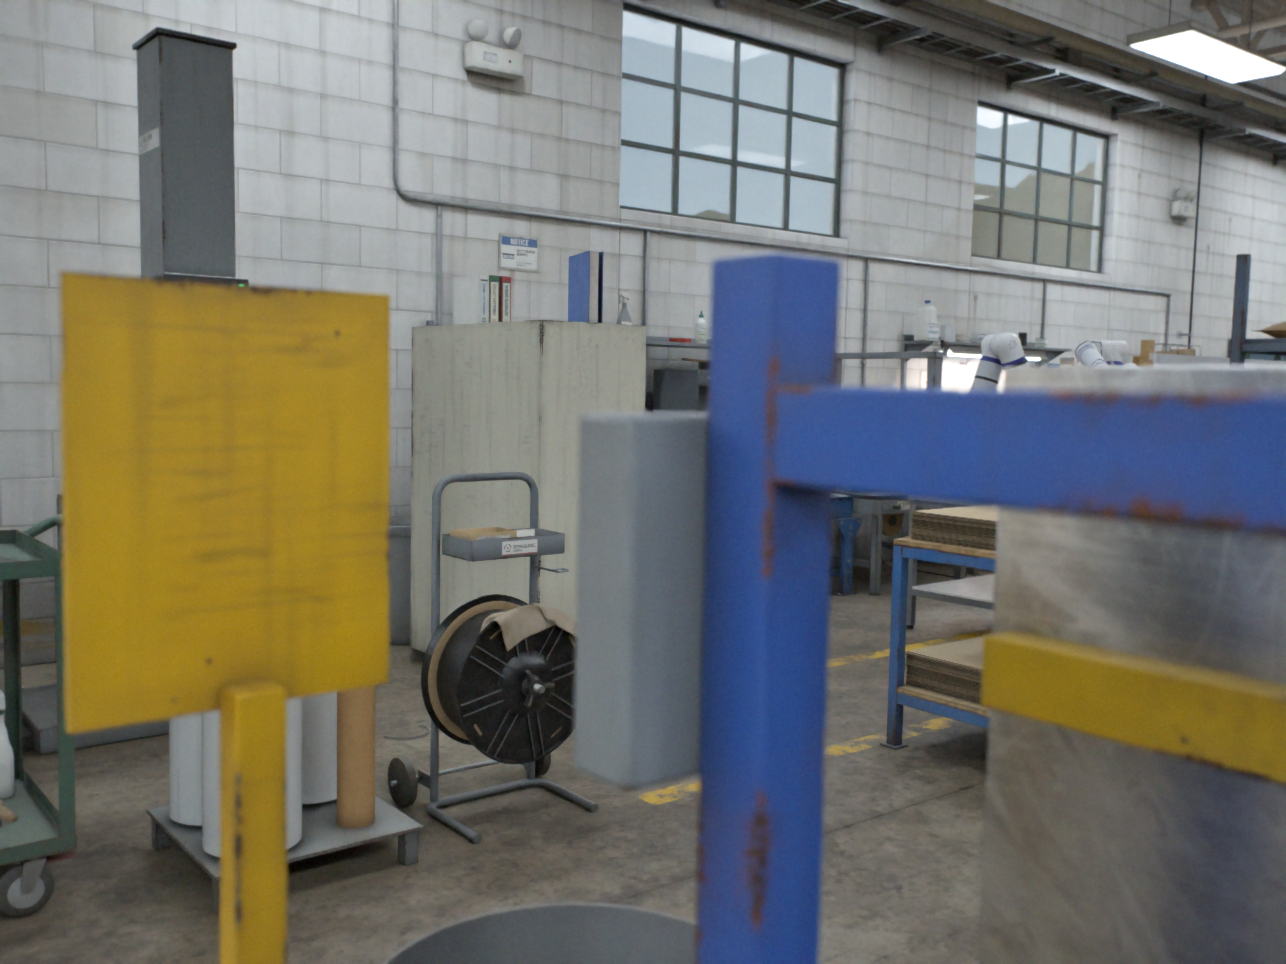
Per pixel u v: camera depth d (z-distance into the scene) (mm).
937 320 8786
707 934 770
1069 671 900
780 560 721
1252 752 796
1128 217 10325
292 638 943
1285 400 478
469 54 6107
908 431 626
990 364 6418
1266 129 10965
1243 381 833
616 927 1529
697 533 757
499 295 6052
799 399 688
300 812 2920
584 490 758
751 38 7535
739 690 737
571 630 3403
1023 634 964
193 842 2932
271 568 928
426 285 6125
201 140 4214
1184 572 870
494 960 1505
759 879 731
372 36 5842
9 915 2719
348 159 5810
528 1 6383
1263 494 486
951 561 3918
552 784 3617
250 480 912
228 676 913
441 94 6099
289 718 2847
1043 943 975
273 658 934
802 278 714
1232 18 11179
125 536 858
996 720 1002
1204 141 10956
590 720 762
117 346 845
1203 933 870
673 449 739
